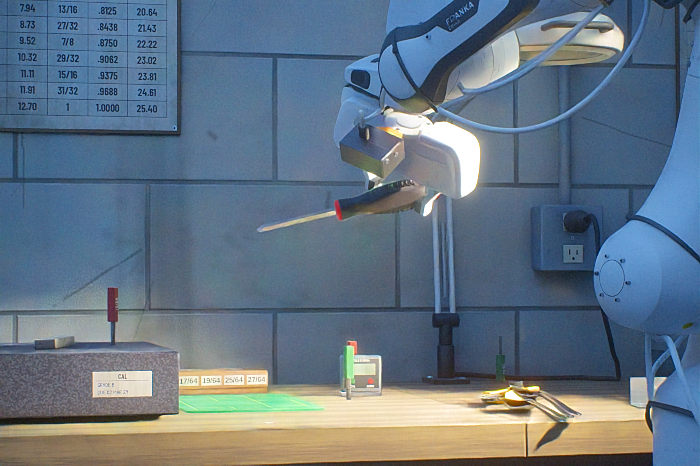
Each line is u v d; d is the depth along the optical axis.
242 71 2.706
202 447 1.915
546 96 2.830
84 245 2.640
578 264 2.777
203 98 2.690
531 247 2.813
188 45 2.686
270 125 2.715
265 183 2.711
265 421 2.039
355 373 2.435
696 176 1.613
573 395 2.446
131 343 2.267
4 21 2.612
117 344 2.237
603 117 2.854
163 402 2.038
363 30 2.756
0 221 2.610
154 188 2.668
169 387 2.041
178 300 2.673
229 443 1.923
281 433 1.938
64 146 2.636
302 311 2.721
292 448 1.940
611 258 1.612
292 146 2.723
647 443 2.046
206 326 2.683
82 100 2.638
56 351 2.047
